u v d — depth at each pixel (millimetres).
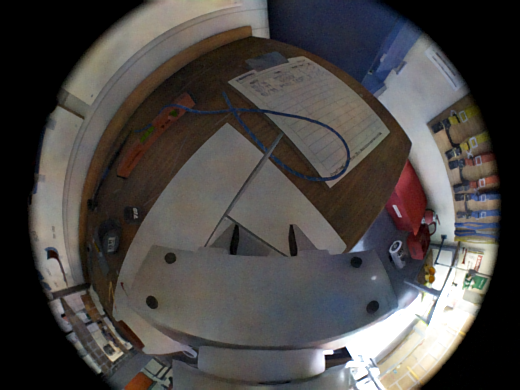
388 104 651
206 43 217
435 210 702
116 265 250
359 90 243
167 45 115
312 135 236
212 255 69
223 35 210
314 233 234
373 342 1006
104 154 253
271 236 236
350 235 232
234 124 248
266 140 245
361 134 233
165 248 69
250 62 236
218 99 253
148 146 250
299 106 240
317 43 234
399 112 600
